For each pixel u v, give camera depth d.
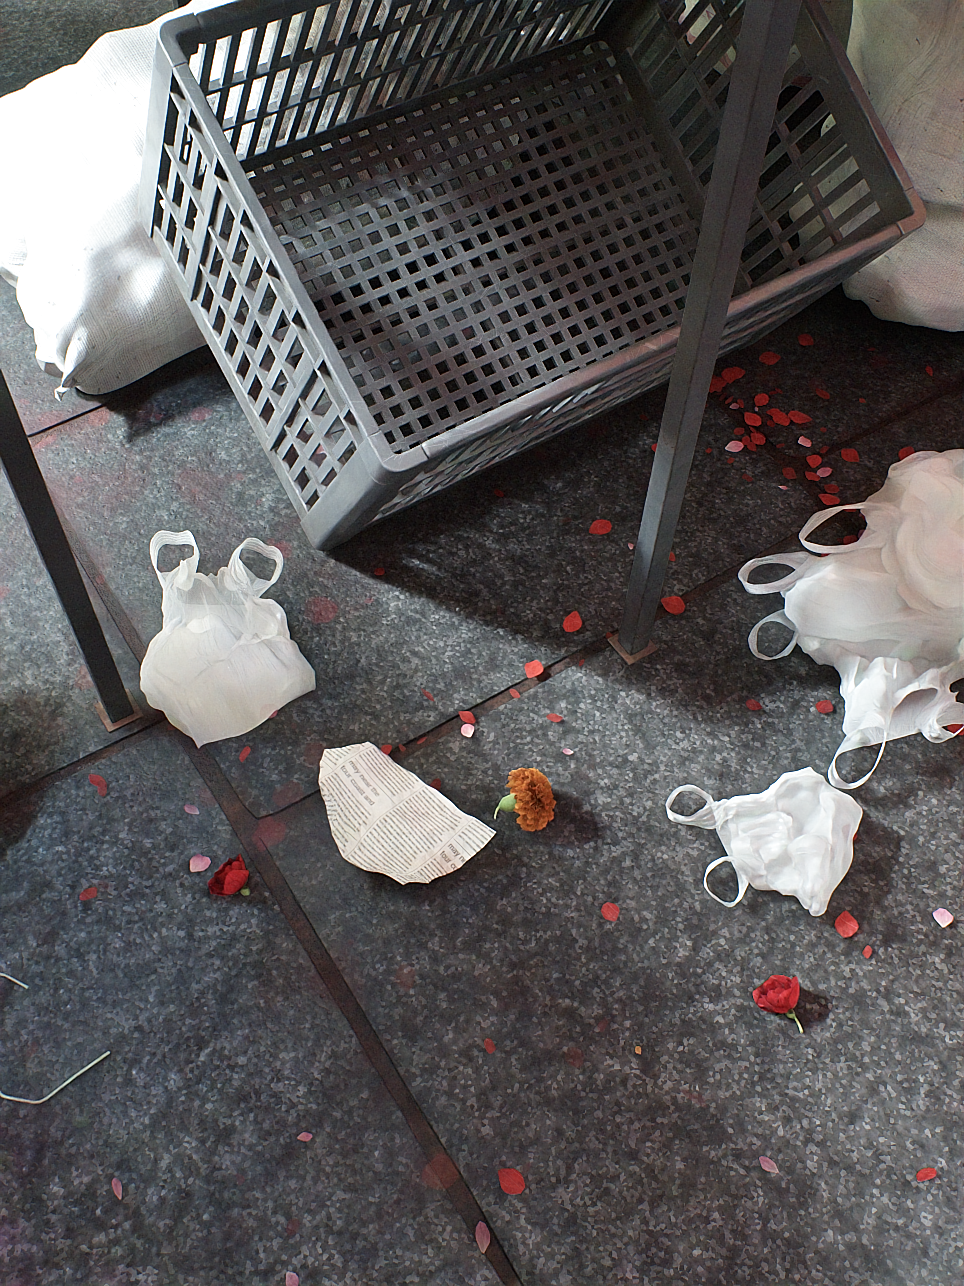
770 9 0.637
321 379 0.932
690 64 1.240
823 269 1.044
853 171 1.223
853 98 1.080
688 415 0.876
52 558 0.886
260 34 0.969
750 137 0.698
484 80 1.272
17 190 1.257
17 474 0.814
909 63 1.163
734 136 0.702
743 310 1.017
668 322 1.313
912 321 1.295
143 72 1.241
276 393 1.070
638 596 1.053
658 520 0.967
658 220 1.325
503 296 1.260
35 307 1.208
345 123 1.203
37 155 1.240
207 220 0.990
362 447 0.923
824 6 1.463
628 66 1.319
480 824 0.992
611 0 1.255
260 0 0.924
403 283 1.229
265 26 0.961
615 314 1.296
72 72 1.242
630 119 1.332
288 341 0.969
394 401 1.210
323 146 1.249
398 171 1.243
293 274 0.904
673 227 1.330
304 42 1.015
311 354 0.931
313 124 1.171
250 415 1.153
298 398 1.002
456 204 1.258
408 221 1.378
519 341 1.258
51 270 1.194
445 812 1.012
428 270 1.239
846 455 1.260
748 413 1.287
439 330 1.234
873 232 1.066
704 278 0.783
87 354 1.210
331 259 1.210
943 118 1.146
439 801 1.018
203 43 0.929
